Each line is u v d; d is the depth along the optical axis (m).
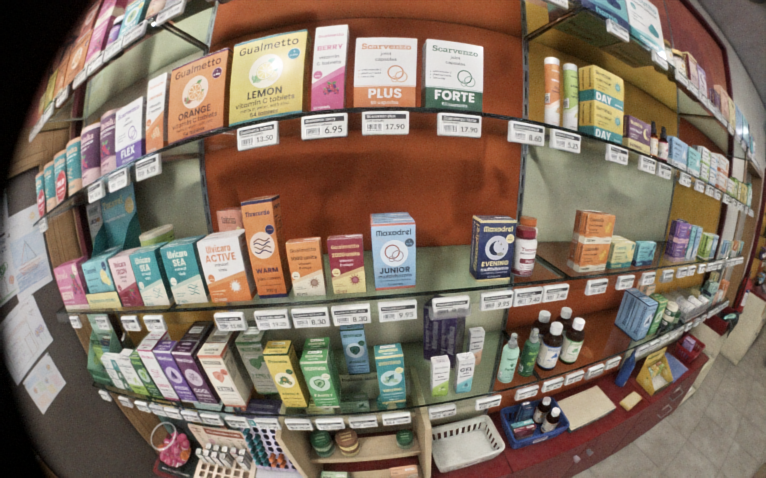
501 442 0.848
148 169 0.251
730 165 0.881
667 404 1.190
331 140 0.551
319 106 0.331
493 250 0.493
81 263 0.265
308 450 0.691
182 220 0.511
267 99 0.303
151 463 0.584
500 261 0.506
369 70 0.327
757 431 0.840
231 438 0.698
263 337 0.534
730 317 1.115
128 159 0.246
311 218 0.612
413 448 0.774
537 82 0.584
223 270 0.387
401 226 0.439
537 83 0.586
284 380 0.509
